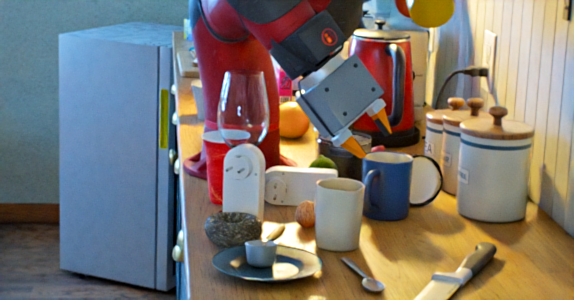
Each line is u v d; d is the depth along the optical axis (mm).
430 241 1841
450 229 1907
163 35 4294
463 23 2585
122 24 4529
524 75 2147
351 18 1987
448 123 2091
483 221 1955
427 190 2040
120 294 4208
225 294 1579
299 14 1622
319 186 1765
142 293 4227
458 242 1842
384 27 2698
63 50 4212
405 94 2452
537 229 1927
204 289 1594
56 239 4780
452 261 1751
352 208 1750
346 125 1628
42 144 4917
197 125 2579
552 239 1877
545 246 1841
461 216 1982
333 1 1958
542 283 1673
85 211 4300
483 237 1873
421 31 2636
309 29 1597
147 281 4240
